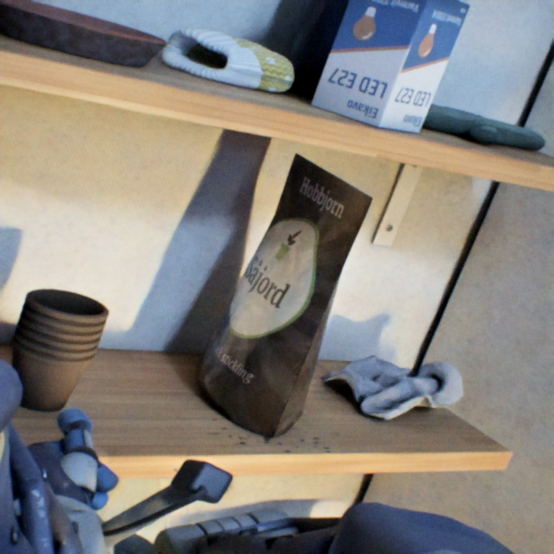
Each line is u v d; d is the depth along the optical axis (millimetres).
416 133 850
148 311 1011
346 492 1263
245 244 1034
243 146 984
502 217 1139
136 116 917
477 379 1142
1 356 914
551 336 1072
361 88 806
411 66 797
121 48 717
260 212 1026
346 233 854
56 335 798
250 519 618
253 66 821
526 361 1093
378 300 1154
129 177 939
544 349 1077
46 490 362
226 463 846
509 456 1028
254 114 720
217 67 849
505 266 1129
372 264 1127
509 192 1136
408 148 800
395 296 1164
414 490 1197
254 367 890
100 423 837
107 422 842
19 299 937
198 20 908
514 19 1079
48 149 891
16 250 916
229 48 818
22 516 347
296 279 876
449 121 921
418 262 1159
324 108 825
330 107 822
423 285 1178
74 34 698
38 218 913
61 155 899
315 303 863
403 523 401
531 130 1024
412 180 1097
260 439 892
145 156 938
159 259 992
